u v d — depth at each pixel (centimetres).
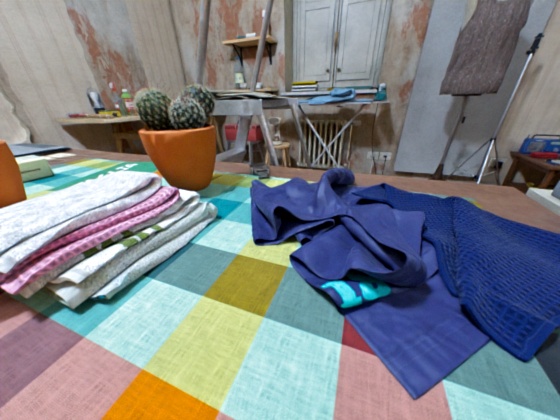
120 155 67.4
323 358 13.5
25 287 16.2
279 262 21.5
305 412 11.2
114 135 198.0
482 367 12.9
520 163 197.3
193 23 243.2
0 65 139.0
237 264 21.4
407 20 181.0
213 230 27.1
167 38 246.3
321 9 217.9
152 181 26.6
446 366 12.8
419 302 16.7
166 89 254.9
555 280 17.1
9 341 15.0
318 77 246.0
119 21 198.6
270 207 23.8
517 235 23.4
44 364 13.6
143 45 222.2
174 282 19.5
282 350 14.0
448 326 15.0
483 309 15.1
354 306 16.6
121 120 157.4
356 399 11.6
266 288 18.6
